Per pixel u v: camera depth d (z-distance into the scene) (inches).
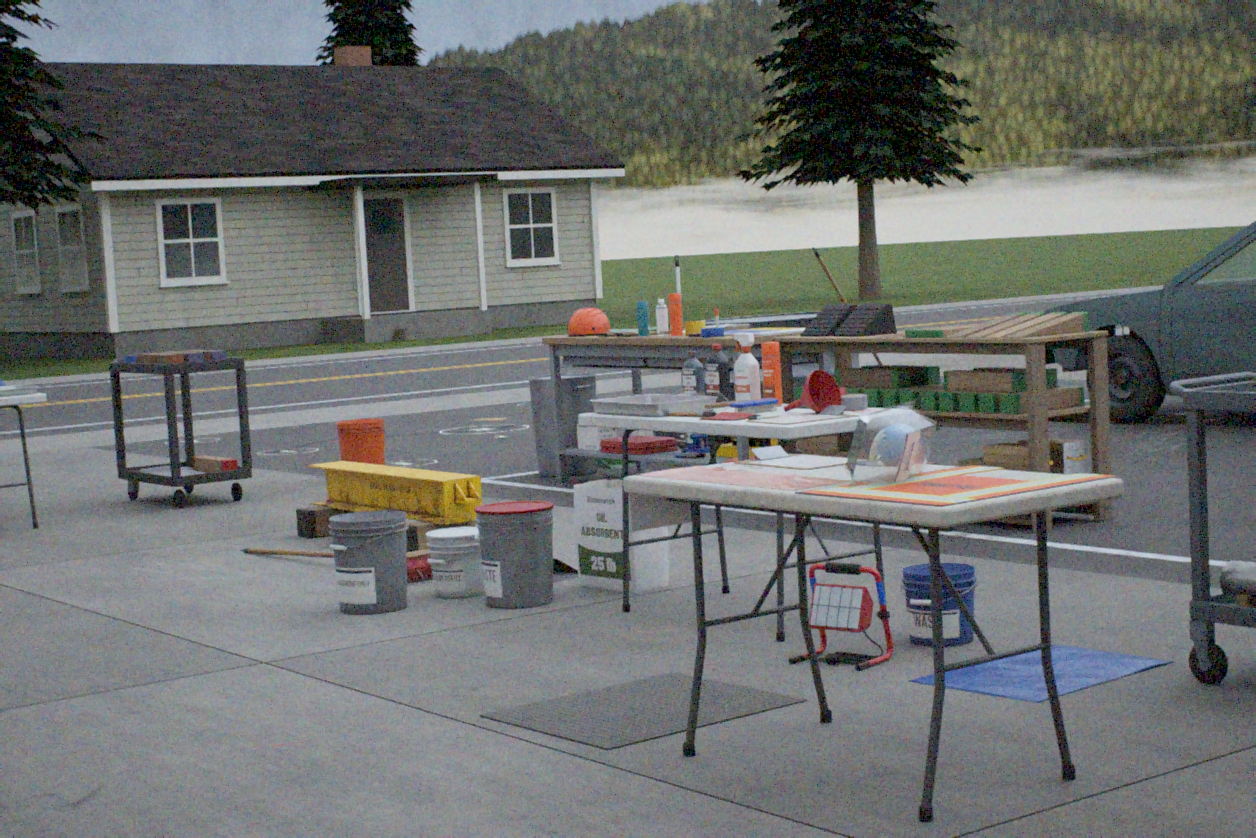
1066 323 356.39
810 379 275.31
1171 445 474.74
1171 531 342.86
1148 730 209.22
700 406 286.71
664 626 281.45
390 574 304.35
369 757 215.67
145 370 458.30
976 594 293.20
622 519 293.77
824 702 219.63
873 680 239.91
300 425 678.57
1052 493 180.79
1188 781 189.38
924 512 174.73
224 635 292.97
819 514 190.95
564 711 231.40
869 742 210.51
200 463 473.94
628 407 287.70
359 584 303.38
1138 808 181.51
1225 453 452.62
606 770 204.92
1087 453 467.52
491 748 216.73
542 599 303.77
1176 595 283.92
